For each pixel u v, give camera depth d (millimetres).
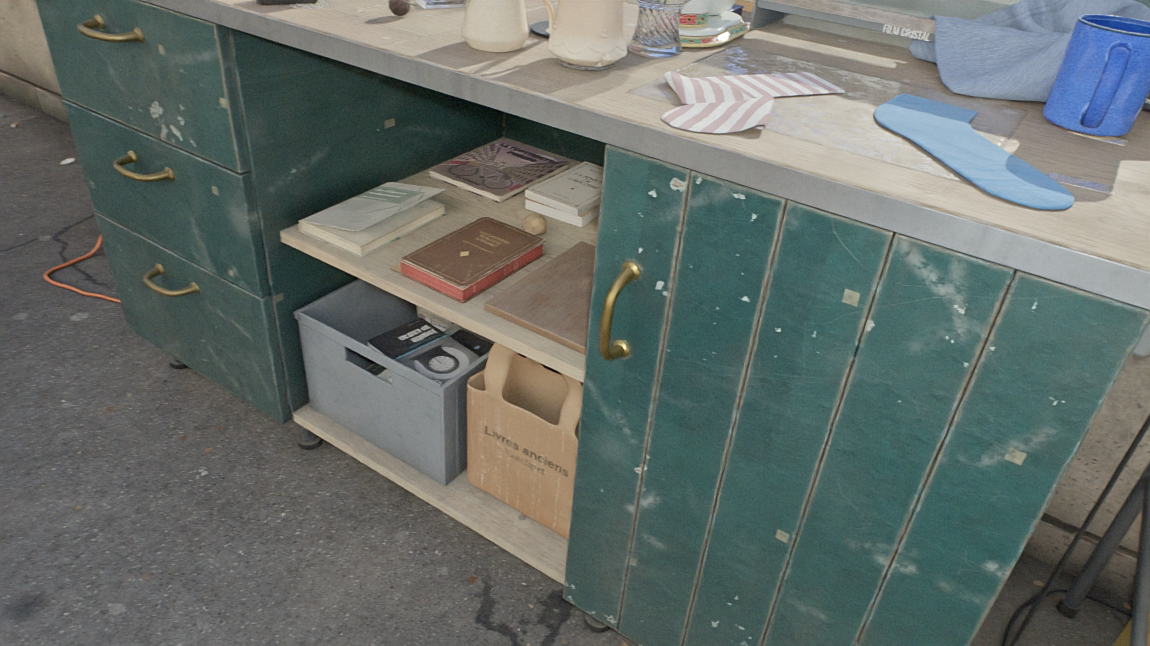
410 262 1117
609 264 821
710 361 801
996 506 693
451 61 846
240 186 1142
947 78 891
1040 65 827
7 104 2804
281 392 1352
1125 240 587
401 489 1417
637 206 771
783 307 728
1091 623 1278
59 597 1191
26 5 2549
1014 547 700
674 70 874
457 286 1082
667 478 906
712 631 976
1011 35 885
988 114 818
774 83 848
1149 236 596
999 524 699
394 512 1372
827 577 835
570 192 1336
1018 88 840
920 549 756
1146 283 554
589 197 1324
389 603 1221
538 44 925
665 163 733
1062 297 591
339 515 1358
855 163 679
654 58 909
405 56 856
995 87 849
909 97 838
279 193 1196
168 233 1321
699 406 834
